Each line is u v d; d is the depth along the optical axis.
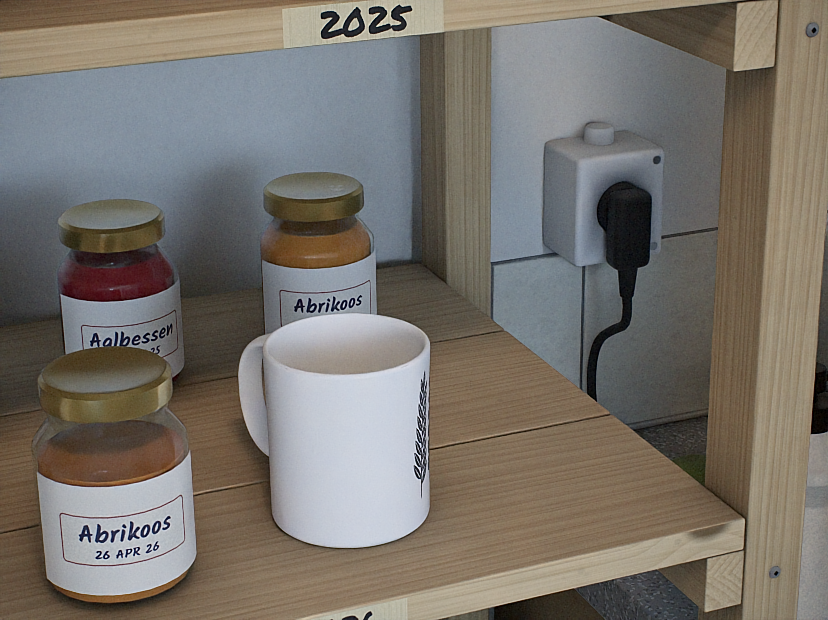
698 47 0.842
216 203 1.216
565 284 1.339
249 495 0.938
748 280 0.874
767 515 0.912
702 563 0.914
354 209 1.073
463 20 0.756
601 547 0.882
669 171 1.349
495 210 1.302
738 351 0.893
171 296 1.043
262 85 1.201
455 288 1.236
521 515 0.914
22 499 0.937
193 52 0.715
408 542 0.889
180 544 0.837
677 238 1.365
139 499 0.812
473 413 1.029
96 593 0.825
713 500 0.926
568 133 1.304
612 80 1.304
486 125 1.203
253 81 1.197
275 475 0.891
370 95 1.234
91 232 1.013
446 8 0.751
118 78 1.161
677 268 1.374
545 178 1.303
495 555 0.876
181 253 1.218
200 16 0.711
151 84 1.171
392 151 1.254
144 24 0.703
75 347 1.037
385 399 0.856
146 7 0.722
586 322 1.358
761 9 0.812
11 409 1.042
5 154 1.149
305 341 0.917
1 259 1.171
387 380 0.853
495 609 1.400
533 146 1.297
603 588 1.208
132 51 0.705
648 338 1.385
